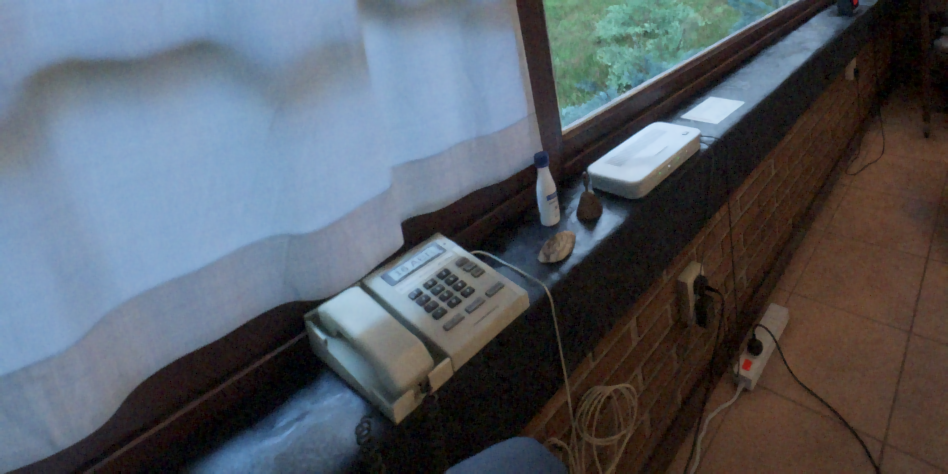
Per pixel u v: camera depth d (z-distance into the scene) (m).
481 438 0.636
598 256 0.810
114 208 0.500
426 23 0.750
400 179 0.750
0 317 0.424
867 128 2.776
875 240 1.896
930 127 2.734
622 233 0.860
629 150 1.048
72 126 0.476
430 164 0.763
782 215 1.810
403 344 0.591
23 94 0.441
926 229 1.928
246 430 0.564
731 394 1.358
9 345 0.428
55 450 0.447
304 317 0.649
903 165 2.388
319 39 0.610
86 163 0.484
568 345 0.757
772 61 1.664
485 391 0.640
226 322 0.567
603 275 0.822
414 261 0.738
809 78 1.635
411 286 0.696
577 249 0.814
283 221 0.590
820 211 2.104
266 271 0.595
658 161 0.989
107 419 0.475
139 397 0.538
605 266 0.825
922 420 1.242
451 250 0.763
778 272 1.741
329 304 0.639
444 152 0.778
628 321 1.083
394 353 0.580
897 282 1.684
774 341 1.482
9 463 0.435
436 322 0.644
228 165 0.567
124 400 0.529
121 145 0.501
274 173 0.580
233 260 0.572
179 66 0.533
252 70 0.558
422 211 0.769
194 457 0.539
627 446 1.086
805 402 1.316
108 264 0.495
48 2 0.463
